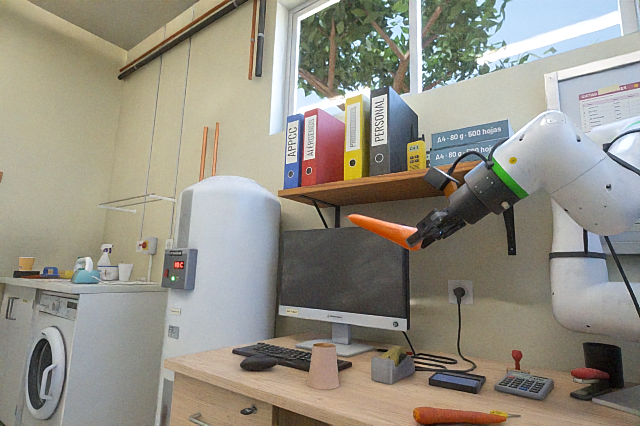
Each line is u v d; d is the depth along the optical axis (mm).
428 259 1342
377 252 1202
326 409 694
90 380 1737
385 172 1177
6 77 2604
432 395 793
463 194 690
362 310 1202
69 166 2885
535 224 1152
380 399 758
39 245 2686
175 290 1451
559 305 905
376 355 1164
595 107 1093
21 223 2610
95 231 3004
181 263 1414
